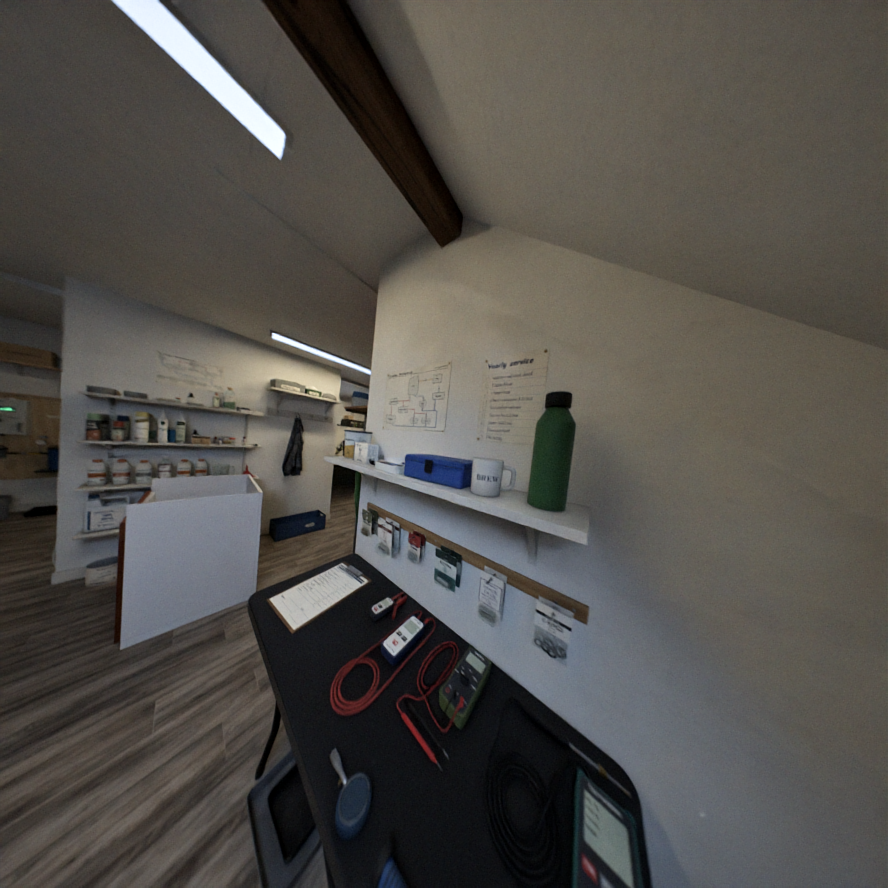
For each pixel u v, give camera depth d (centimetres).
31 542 197.1
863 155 19.8
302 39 41.8
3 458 239.0
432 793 38.8
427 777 40.5
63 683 100.3
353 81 46.2
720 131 24.1
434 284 85.8
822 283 28.6
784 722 33.7
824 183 22.4
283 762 81.7
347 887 30.1
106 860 62.1
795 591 33.5
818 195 23.2
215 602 144.4
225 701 99.8
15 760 77.7
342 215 86.9
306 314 165.8
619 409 47.9
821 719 31.8
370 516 98.3
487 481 49.0
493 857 33.3
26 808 68.8
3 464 239.4
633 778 44.3
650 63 23.5
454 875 31.6
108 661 110.8
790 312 33.8
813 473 32.9
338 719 47.4
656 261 41.9
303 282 129.5
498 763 43.0
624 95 26.8
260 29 47.6
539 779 41.4
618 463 47.6
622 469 47.2
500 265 67.7
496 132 42.4
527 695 55.8
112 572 161.6
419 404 88.4
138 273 136.8
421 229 89.4
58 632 122.4
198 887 59.8
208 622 137.4
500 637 63.4
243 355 222.5
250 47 50.1
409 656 62.1
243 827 69.3
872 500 30.0
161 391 183.4
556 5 24.6
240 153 70.1
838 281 27.5
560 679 53.2
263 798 74.8
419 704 51.6
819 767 31.8
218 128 64.6
